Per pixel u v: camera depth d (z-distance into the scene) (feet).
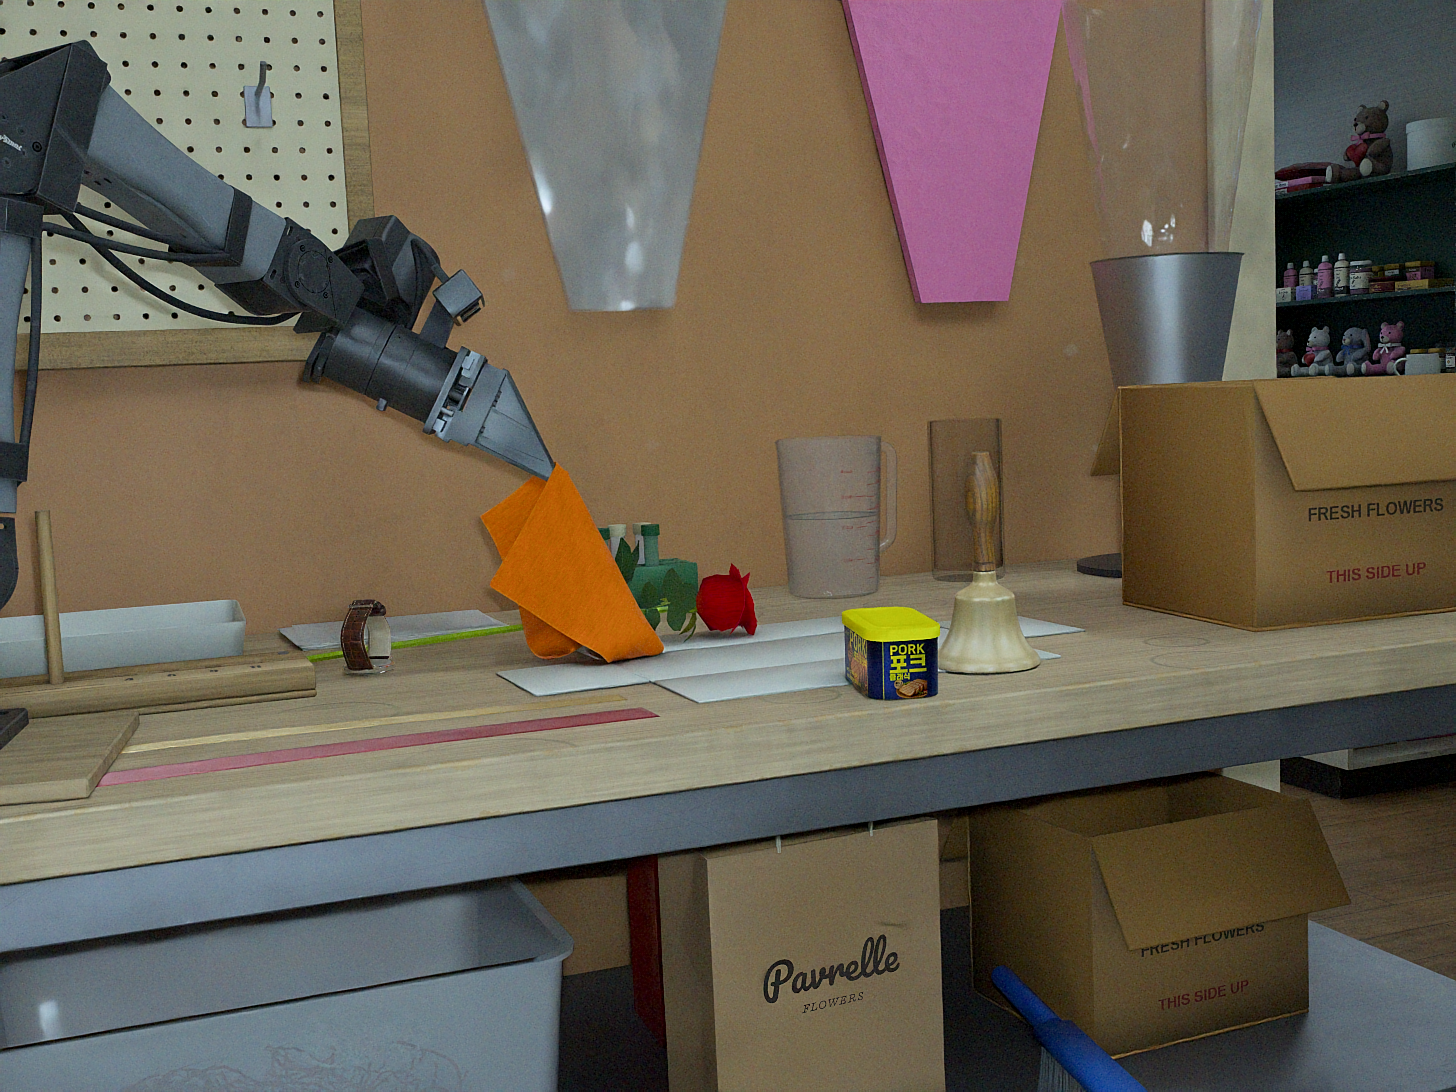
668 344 5.667
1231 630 4.404
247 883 3.235
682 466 5.722
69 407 4.989
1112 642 4.296
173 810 3.047
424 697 3.946
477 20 5.340
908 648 3.639
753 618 4.575
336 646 4.805
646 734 3.411
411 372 4.149
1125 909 4.488
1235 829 4.728
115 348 4.934
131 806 3.021
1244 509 4.353
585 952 5.738
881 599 5.330
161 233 3.584
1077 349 6.264
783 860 4.055
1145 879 4.553
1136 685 3.804
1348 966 5.300
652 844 3.540
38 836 2.965
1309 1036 4.766
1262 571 4.338
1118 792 5.388
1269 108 6.431
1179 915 4.534
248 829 3.099
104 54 4.870
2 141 3.277
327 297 3.995
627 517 5.664
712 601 4.548
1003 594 3.965
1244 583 4.377
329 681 4.232
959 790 3.807
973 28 5.909
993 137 5.974
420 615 5.256
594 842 3.491
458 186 5.362
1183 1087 4.467
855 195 5.877
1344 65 22.261
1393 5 21.362
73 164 3.390
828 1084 4.159
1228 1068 4.575
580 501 4.312
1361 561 4.435
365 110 5.143
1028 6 5.981
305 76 5.082
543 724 3.554
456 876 3.388
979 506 3.949
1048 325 6.209
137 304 4.959
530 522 4.275
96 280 4.912
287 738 3.533
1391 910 10.867
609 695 3.858
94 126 3.475
